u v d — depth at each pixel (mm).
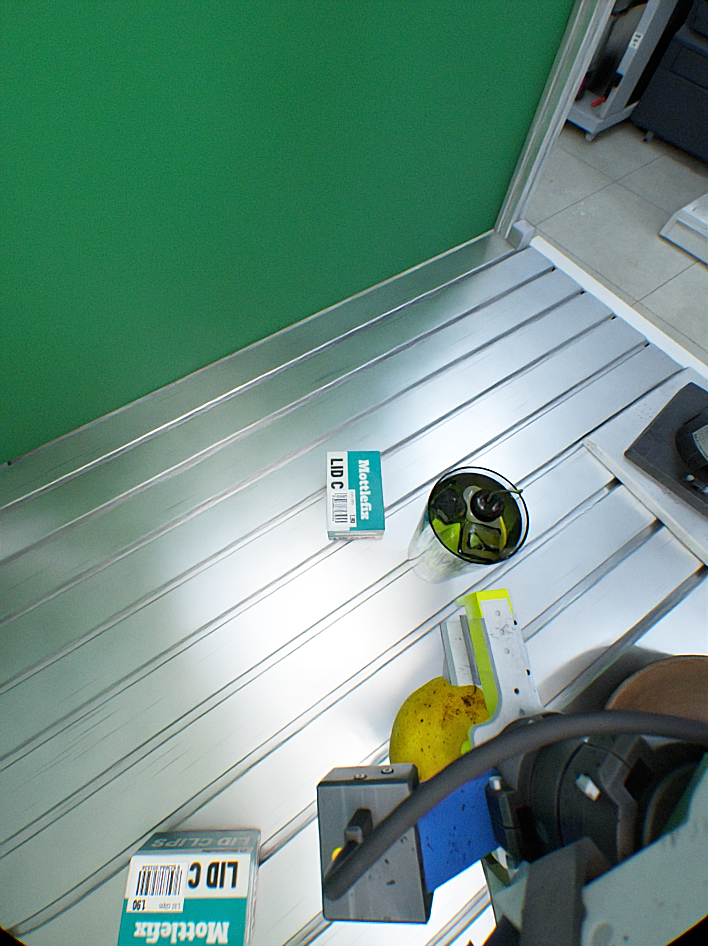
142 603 419
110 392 479
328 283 543
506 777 173
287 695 373
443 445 487
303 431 494
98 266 363
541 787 158
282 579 430
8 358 382
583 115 2088
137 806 339
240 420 501
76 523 449
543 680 380
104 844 329
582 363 541
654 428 464
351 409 508
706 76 1836
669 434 461
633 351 566
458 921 319
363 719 366
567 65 459
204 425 497
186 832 329
